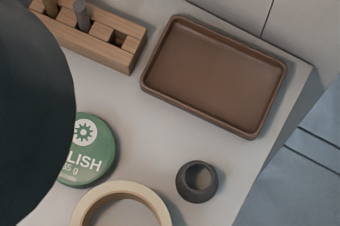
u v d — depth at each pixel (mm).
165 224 683
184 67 766
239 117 754
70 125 388
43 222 731
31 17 399
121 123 756
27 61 363
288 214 1520
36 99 362
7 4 391
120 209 735
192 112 746
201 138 752
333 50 717
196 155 748
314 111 1573
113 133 753
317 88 834
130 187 691
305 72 770
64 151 385
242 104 757
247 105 757
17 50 359
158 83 762
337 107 1575
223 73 765
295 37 735
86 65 770
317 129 1563
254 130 750
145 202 704
